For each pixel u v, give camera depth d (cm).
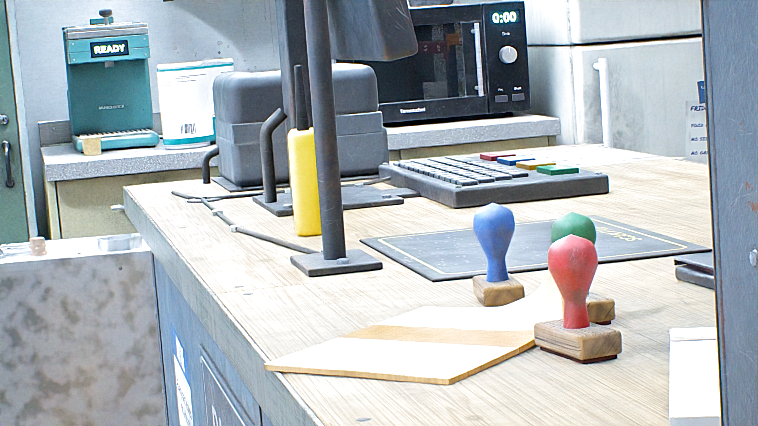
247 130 230.5
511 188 191.6
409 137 382.3
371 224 182.3
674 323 114.5
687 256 131.6
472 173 201.5
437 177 203.2
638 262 142.3
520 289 124.0
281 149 231.8
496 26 401.9
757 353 61.5
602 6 391.4
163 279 233.6
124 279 267.2
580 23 390.7
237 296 139.9
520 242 157.4
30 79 424.3
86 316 267.3
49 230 401.7
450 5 399.0
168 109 377.5
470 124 390.9
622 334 112.1
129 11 428.2
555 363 104.5
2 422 268.1
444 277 140.1
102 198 371.6
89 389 268.8
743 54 60.1
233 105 230.2
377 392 100.1
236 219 196.6
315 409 96.9
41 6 423.0
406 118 399.2
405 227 177.5
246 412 153.0
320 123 150.1
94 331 267.7
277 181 232.5
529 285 134.6
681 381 92.9
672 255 144.2
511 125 387.7
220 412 172.4
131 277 267.3
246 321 127.7
